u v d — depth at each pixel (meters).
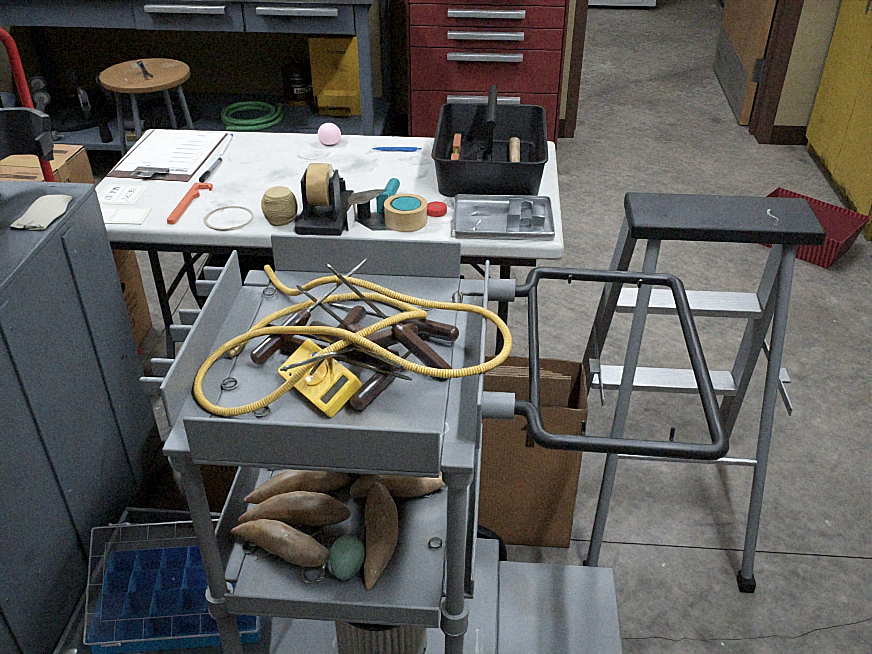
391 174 2.268
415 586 1.402
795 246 1.703
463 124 2.416
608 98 4.740
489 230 2.013
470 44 3.592
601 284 3.180
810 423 2.550
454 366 1.332
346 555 1.387
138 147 2.407
